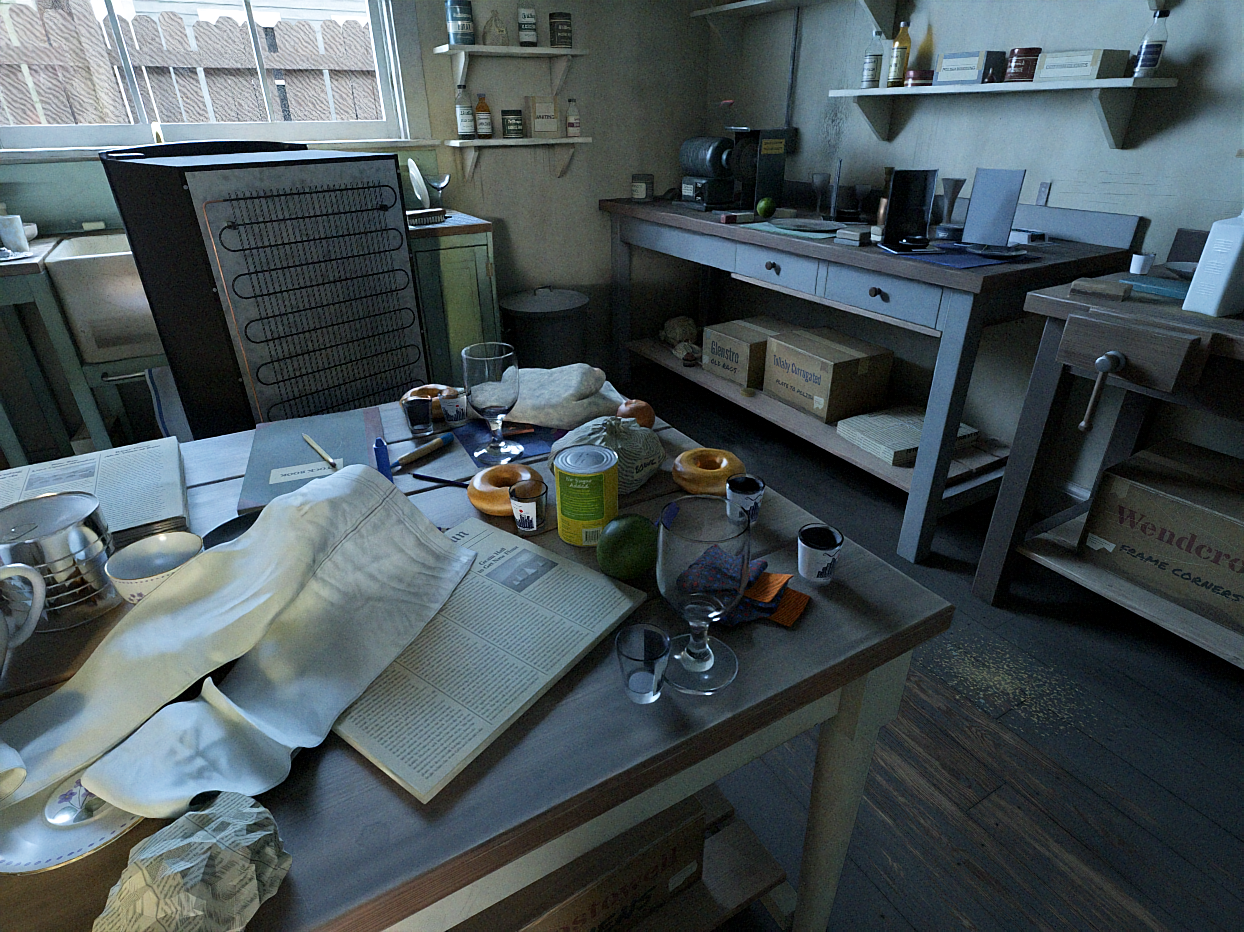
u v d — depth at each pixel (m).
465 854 0.481
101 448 2.156
